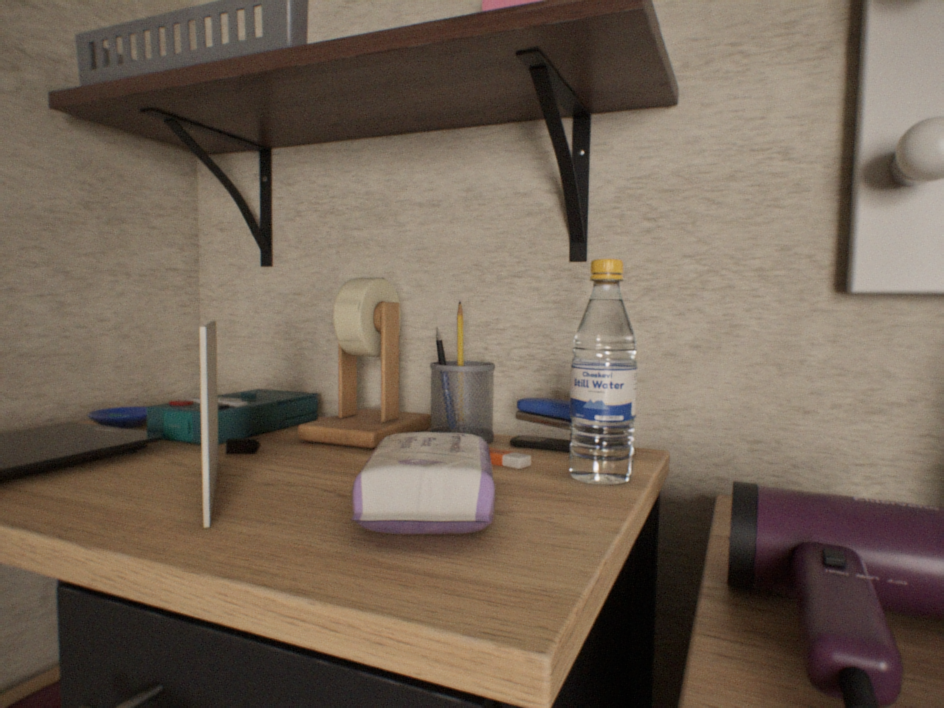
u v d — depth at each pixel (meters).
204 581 0.390
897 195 0.651
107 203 0.931
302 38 0.685
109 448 0.655
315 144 0.981
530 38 0.585
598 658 0.575
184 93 0.752
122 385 0.967
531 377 0.868
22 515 0.493
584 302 0.832
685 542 0.801
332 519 0.496
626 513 0.522
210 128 0.899
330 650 0.355
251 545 0.440
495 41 0.593
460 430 0.763
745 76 0.740
